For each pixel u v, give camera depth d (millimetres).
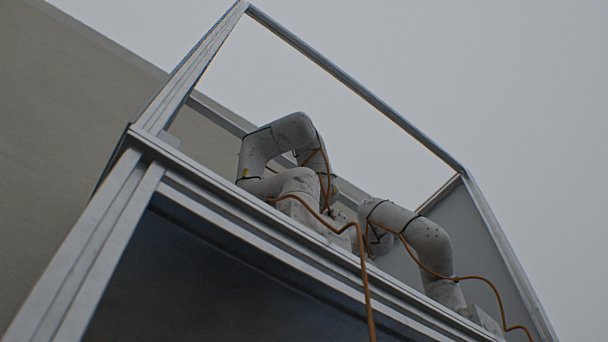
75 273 312
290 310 600
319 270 525
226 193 485
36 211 1322
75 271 314
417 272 1449
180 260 549
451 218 1448
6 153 1400
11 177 1346
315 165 966
